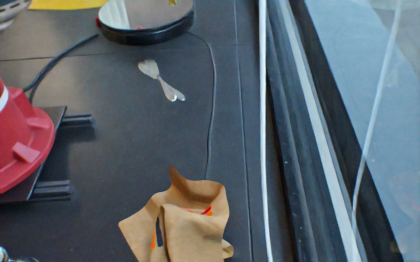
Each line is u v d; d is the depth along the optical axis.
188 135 0.615
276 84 0.633
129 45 0.833
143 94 0.707
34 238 0.497
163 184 0.545
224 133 0.612
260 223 0.485
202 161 0.571
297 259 0.411
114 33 0.828
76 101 0.709
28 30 0.943
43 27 0.948
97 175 0.569
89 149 0.612
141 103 0.688
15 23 0.978
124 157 0.592
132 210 0.517
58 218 0.518
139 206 0.520
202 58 0.780
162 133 0.624
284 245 0.459
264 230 0.477
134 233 0.484
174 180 0.501
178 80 0.730
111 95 0.714
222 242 0.443
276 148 0.577
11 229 0.511
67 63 0.812
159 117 0.655
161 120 0.649
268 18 0.803
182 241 0.421
